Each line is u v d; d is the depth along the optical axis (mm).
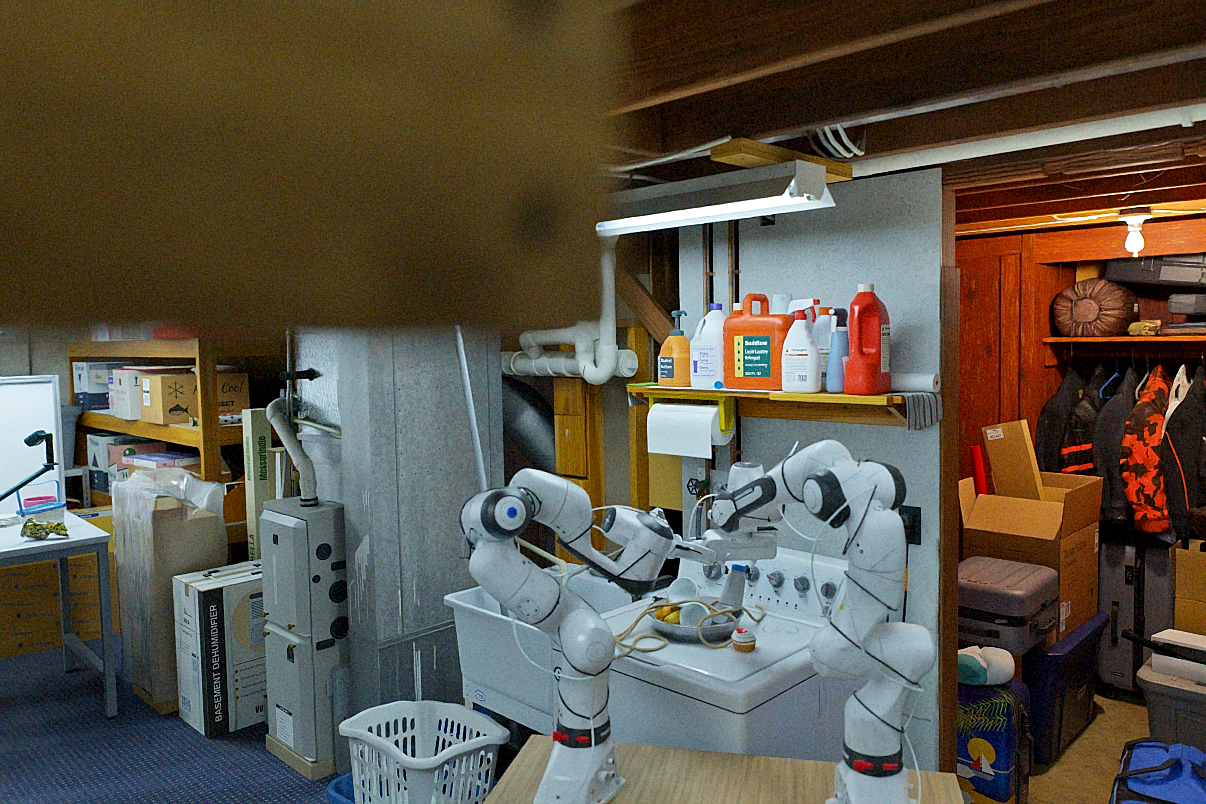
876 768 1720
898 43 1718
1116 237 3843
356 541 3462
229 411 5044
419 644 3534
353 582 3498
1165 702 3293
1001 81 1588
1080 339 4077
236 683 3979
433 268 131
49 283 95
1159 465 3856
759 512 2105
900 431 2608
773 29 1447
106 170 99
